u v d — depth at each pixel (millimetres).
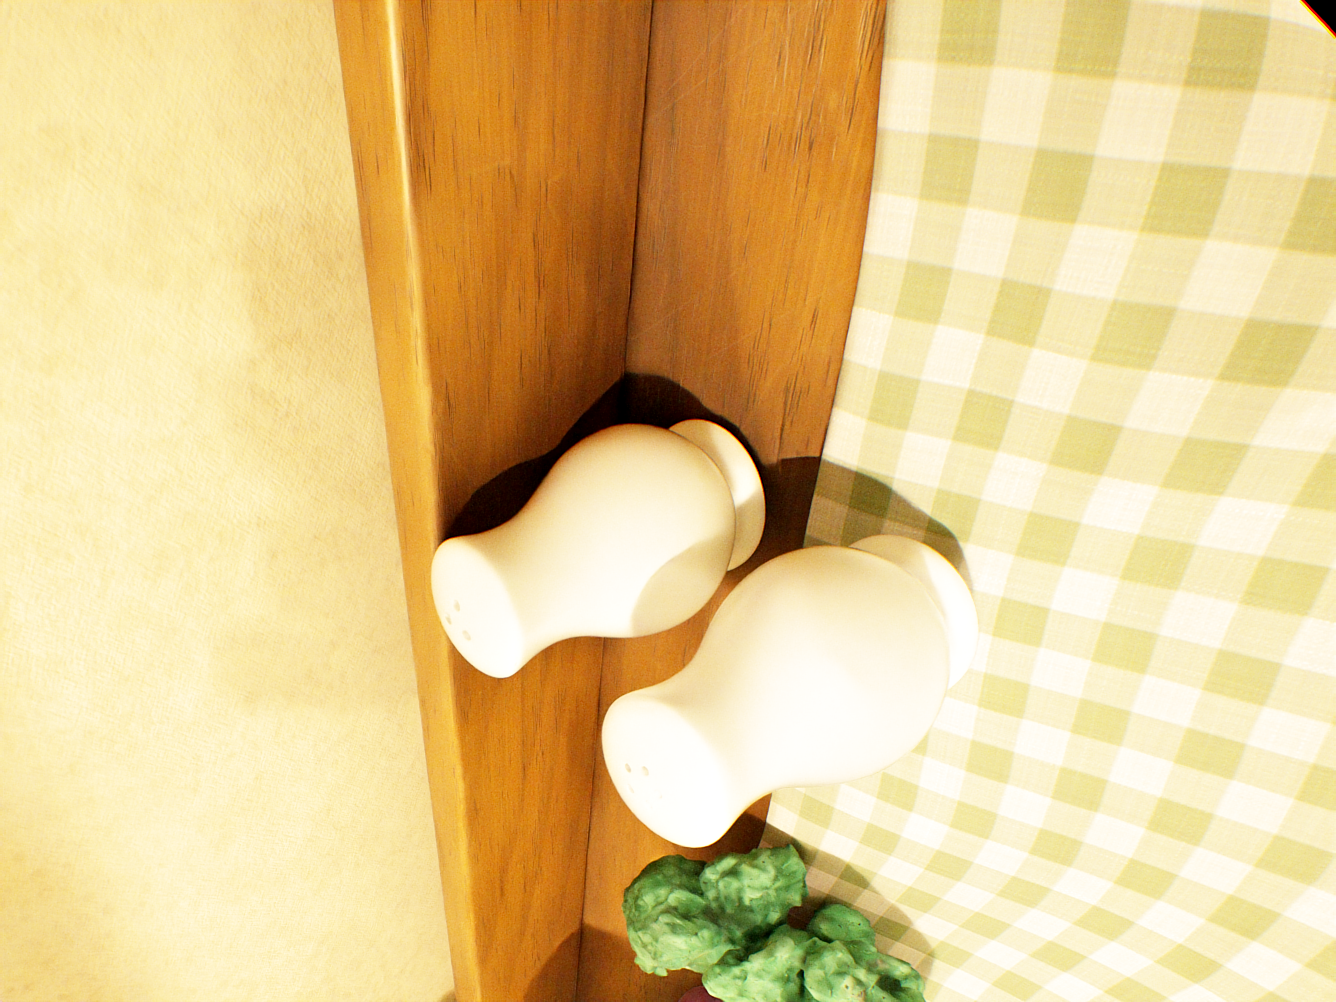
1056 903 219
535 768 291
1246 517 148
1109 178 135
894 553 180
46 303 145
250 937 276
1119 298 142
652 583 192
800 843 272
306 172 167
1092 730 188
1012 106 139
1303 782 165
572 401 210
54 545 167
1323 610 148
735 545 212
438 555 189
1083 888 211
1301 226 123
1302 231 123
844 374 181
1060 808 204
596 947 410
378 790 288
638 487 186
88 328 152
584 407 214
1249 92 118
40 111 131
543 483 199
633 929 276
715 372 204
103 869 217
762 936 273
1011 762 206
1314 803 166
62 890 210
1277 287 129
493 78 149
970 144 145
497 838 296
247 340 175
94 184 141
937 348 166
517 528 188
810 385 190
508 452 202
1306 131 117
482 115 151
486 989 357
